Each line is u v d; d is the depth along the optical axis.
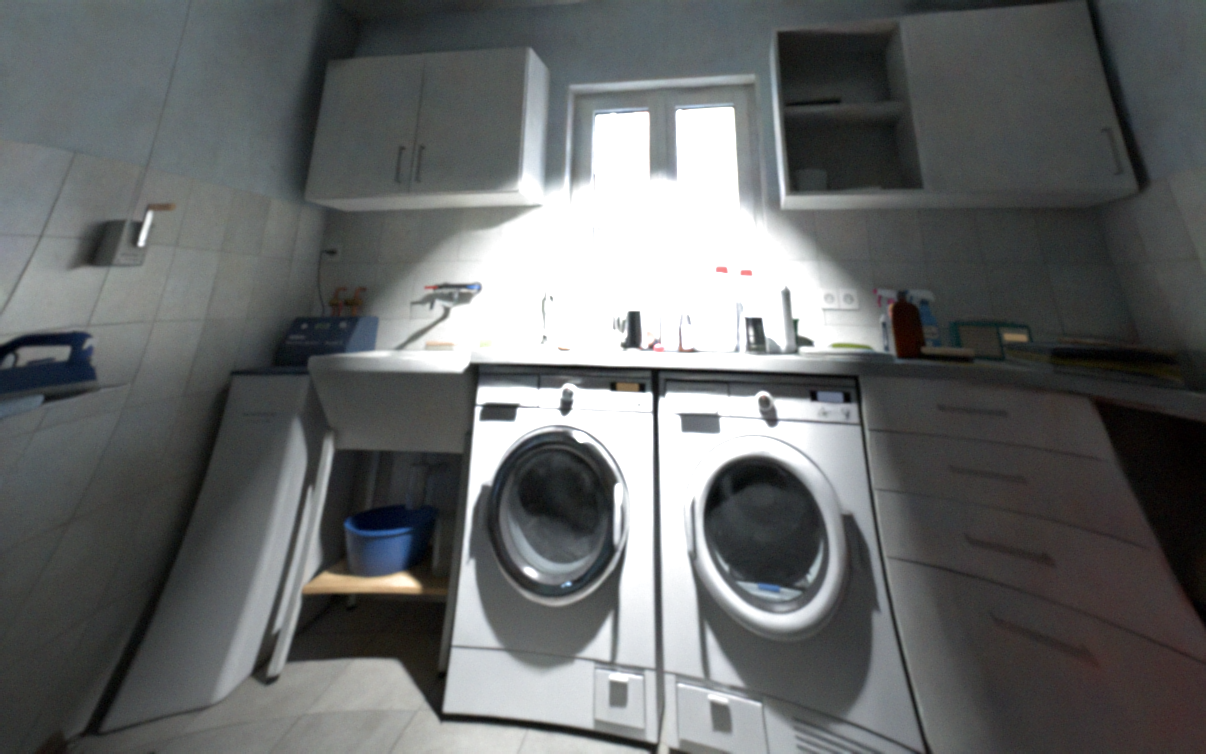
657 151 3.003
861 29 2.614
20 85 1.932
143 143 2.231
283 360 2.688
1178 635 1.691
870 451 1.859
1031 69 2.364
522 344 2.638
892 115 2.569
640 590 1.889
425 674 2.107
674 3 3.124
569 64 3.137
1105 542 1.733
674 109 3.065
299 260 2.930
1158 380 1.825
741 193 2.872
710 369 2.153
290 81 2.933
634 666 1.850
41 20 1.987
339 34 3.306
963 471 1.777
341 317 2.772
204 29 2.493
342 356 2.335
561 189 2.938
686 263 2.825
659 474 2.114
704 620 1.840
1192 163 2.032
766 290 2.229
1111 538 1.734
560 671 1.881
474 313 2.835
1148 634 1.694
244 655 2.218
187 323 2.364
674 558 1.895
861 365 1.907
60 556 2.089
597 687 1.851
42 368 1.718
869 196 2.381
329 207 3.155
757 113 2.861
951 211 2.572
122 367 2.158
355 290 2.985
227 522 2.308
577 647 1.884
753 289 2.259
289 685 2.164
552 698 1.870
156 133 2.237
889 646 1.759
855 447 1.887
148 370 2.234
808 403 1.942
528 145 2.762
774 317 2.191
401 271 2.967
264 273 2.721
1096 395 1.826
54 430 2.018
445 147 2.759
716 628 1.831
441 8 3.332
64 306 2.009
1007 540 1.755
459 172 2.708
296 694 2.120
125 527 2.221
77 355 1.722
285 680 2.190
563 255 2.861
